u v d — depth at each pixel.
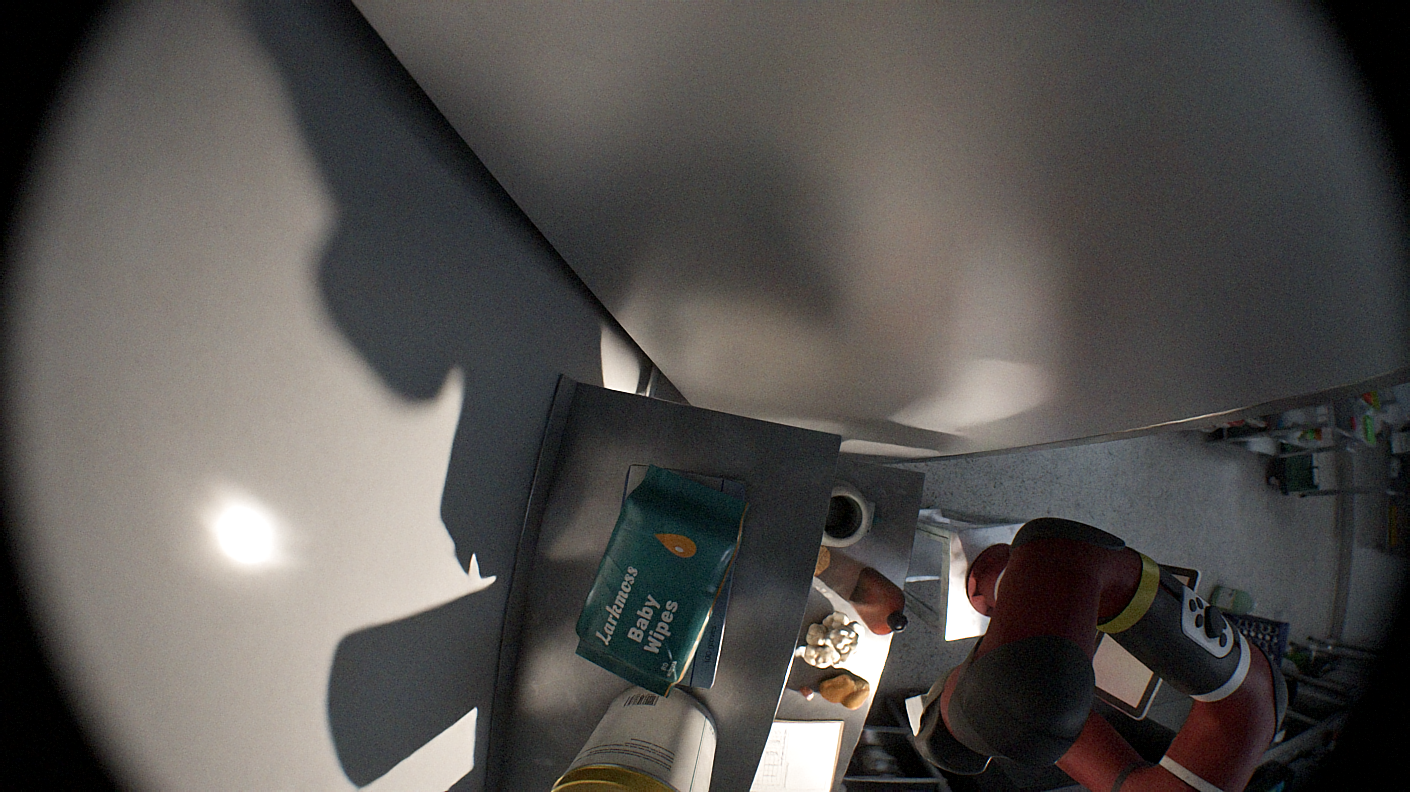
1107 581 0.200
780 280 0.242
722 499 0.298
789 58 0.096
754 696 0.320
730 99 0.117
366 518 0.175
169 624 0.056
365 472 0.174
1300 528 0.962
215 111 0.060
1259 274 0.078
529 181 0.184
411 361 0.201
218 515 0.088
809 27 0.084
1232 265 0.085
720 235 0.207
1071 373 0.245
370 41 0.109
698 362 0.499
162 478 0.064
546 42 0.099
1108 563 0.200
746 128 0.129
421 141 0.165
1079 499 1.417
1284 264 0.064
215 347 0.086
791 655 0.328
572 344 0.404
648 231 0.218
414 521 0.216
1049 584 0.202
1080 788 0.489
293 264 0.116
